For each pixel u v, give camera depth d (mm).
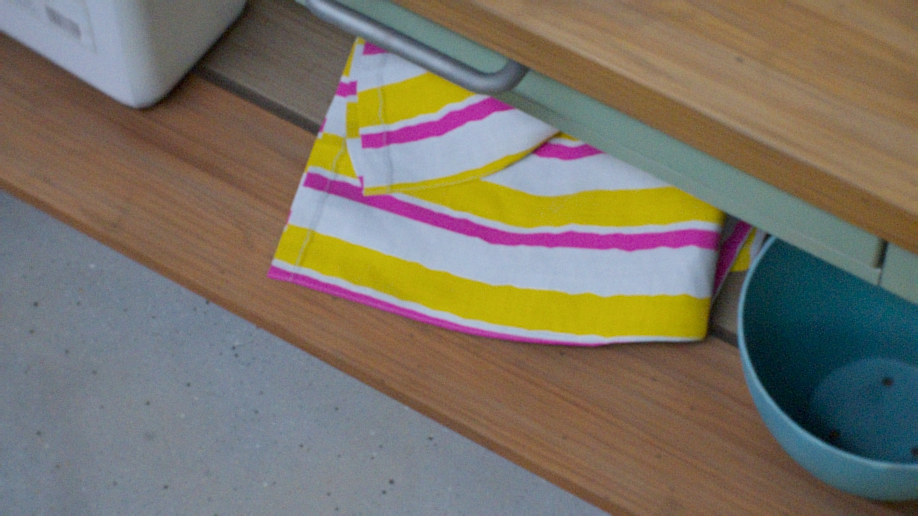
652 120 1098
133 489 1887
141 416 1917
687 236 1669
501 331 1684
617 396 1664
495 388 1668
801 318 1641
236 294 1706
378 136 1760
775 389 1625
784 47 1089
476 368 1675
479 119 1742
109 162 1759
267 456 1899
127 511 1878
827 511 1621
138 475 1893
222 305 1717
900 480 1514
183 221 1735
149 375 1934
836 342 1659
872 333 1661
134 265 1982
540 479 1886
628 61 1087
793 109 1073
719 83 1080
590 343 1669
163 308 1963
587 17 1098
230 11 1784
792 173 1072
